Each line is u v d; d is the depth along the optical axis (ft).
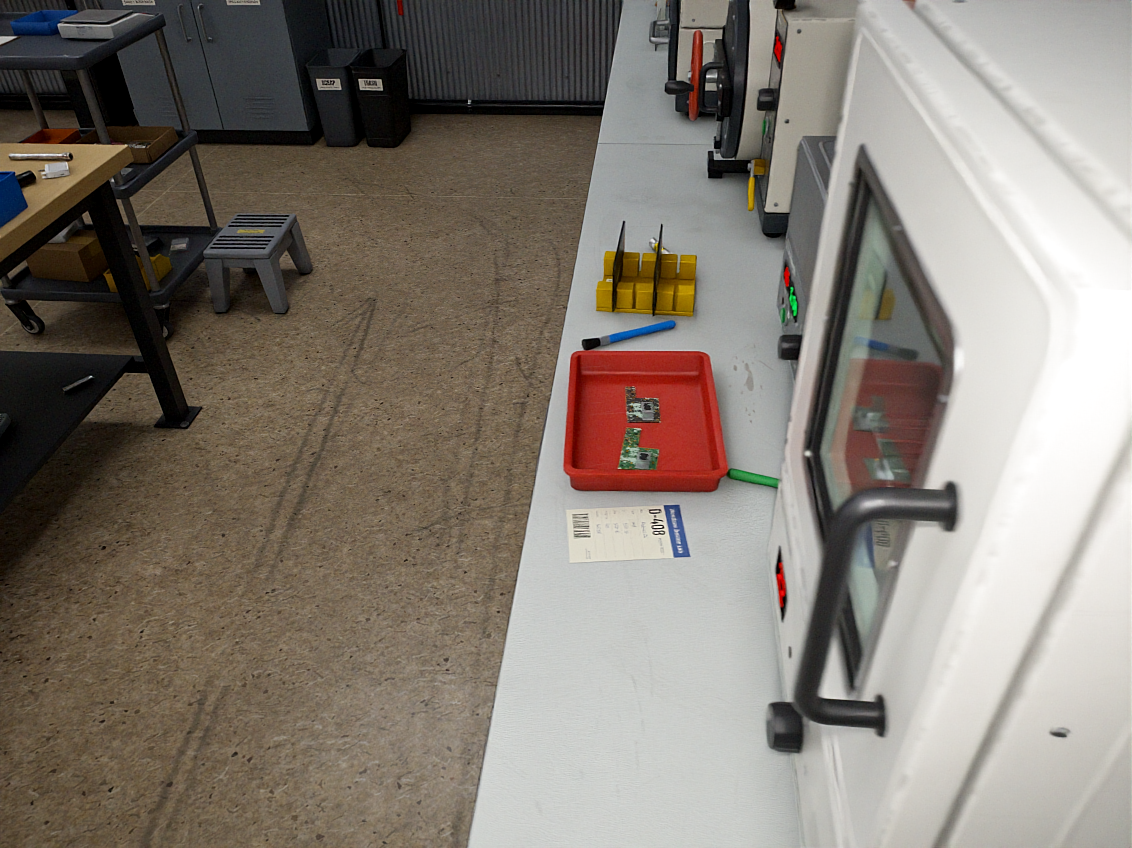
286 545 6.830
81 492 7.380
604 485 2.825
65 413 7.070
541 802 2.009
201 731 5.532
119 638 6.136
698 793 2.018
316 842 4.949
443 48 14.413
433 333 9.303
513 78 14.596
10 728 5.578
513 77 14.587
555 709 2.204
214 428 8.053
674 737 2.134
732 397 3.251
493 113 14.937
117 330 9.489
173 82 9.098
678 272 4.041
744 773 2.055
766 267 4.062
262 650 6.027
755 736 2.132
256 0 12.502
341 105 13.403
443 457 7.650
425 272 10.412
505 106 14.749
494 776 2.062
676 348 3.526
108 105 14.386
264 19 12.651
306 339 9.260
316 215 11.784
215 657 5.988
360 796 5.163
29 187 6.231
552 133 14.148
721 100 4.296
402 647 6.023
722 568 2.572
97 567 6.685
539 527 2.725
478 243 11.003
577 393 3.233
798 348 3.117
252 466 7.606
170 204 12.181
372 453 7.715
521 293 9.956
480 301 9.830
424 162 13.249
